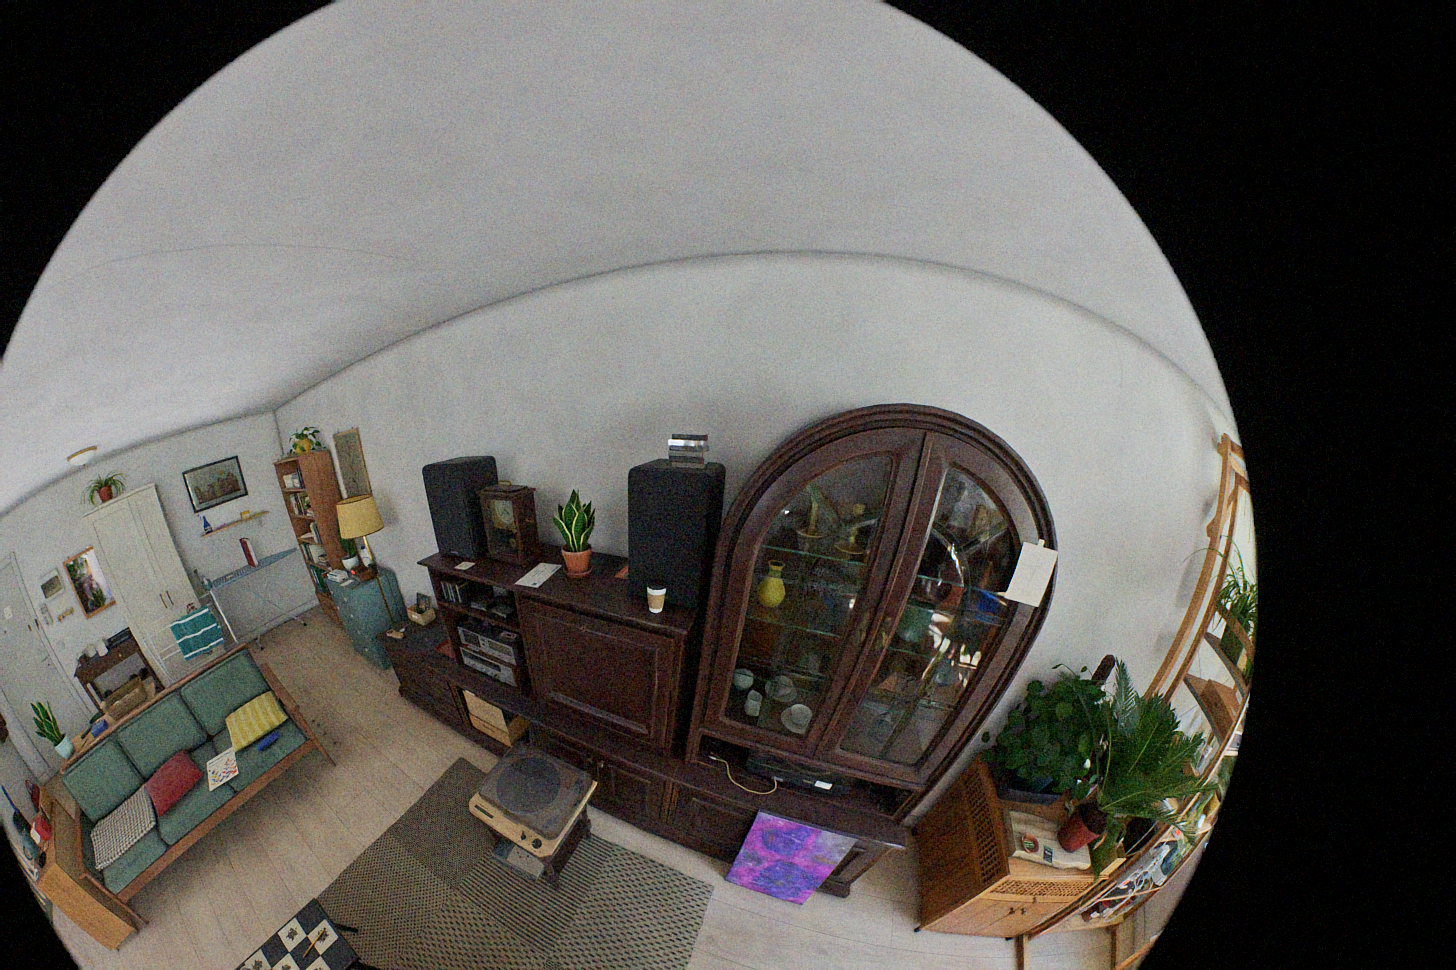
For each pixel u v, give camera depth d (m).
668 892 1.374
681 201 0.603
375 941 1.073
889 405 0.608
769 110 0.269
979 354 0.665
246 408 2.288
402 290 0.994
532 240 0.794
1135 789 0.314
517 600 1.457
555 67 0.208
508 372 1.472
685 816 1.477
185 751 1.321
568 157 0.438
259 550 3.166
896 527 0.708
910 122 0.182
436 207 0.546
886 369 0.840
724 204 0.597
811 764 1.113
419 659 2.087
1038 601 0.557
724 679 1.141
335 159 0.288
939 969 0.769
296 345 1.235
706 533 1.060
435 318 1.407
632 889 1.397
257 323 0.835
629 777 1.542
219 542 2.732
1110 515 0.565
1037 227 0.235
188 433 2.171
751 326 0.977
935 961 0.810
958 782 1.180
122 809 0.845
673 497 1.044
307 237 0.491
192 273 0.376
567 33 0.143
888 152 0.277
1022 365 0.598
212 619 1.695
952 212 0.359
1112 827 0.444
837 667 0.931
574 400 1.395
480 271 0.968
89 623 1.493
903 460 0.641
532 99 0.272
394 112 0.232
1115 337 0.329
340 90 0.143
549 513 1.722
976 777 1.076
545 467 1.613
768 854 1.226
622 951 1.146
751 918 1.225
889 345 0.803
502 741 2.069
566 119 0.329
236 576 2.732
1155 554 0.459
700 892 1.361
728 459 1.221
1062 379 0.531
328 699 2.490
